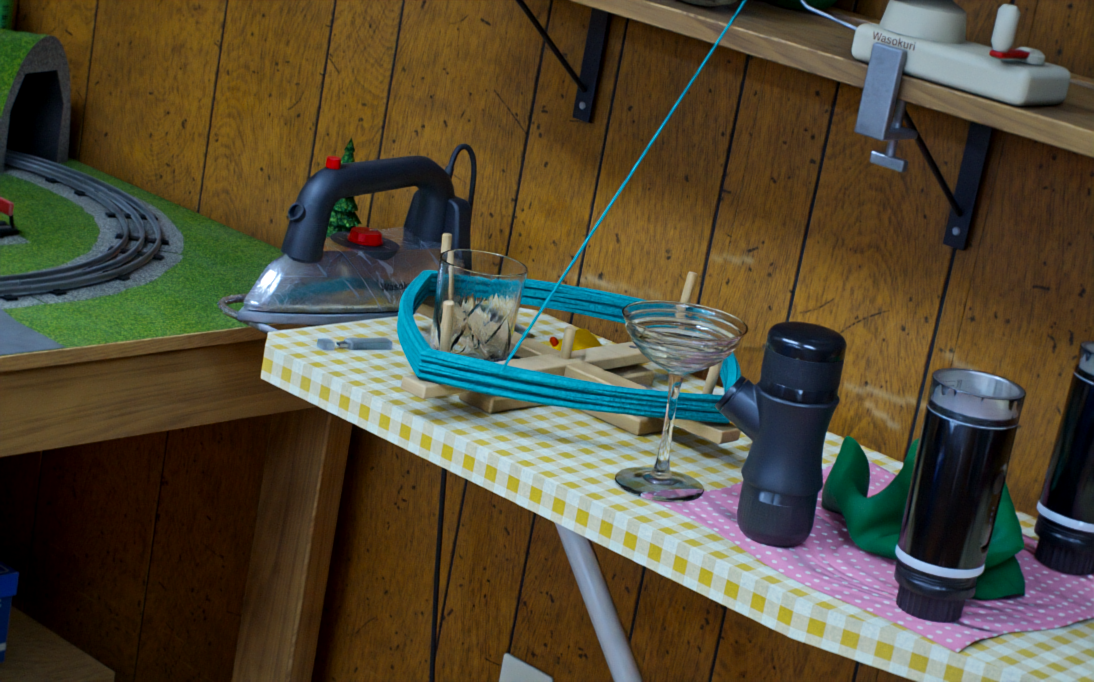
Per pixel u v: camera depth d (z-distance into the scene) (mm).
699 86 2205
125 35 2770
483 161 2401
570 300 2182
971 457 1635
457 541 2481
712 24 1895
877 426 2108
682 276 2241
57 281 2315
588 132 2302
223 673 2765
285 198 2609
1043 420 1993
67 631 2966
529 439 1924
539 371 2008
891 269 2081
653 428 1992
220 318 2306
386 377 2018
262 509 2560
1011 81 1715
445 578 2498
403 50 2462
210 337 2264
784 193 2151
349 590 2602
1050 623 1720
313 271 2167
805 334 1732
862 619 1668
